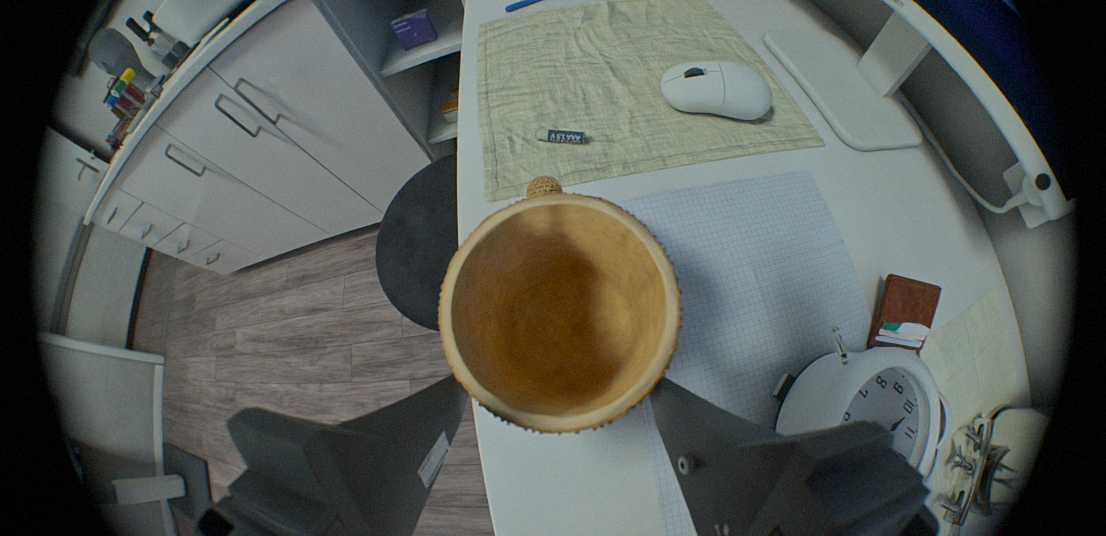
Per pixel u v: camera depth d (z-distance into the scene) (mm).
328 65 450
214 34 366
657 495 151
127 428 671
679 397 88
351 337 998
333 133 615
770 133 230
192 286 1280
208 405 961
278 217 850
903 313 140
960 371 124
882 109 214
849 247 185
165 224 633
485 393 91
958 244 161
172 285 1343
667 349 88
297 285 1120
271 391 955
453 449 823
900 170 199
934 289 131
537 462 168
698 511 66
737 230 204
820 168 212
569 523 151
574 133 238
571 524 151
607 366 172
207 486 770
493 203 238
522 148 253
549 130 243
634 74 272
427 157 793
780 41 264
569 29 316
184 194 568
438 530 725
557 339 186
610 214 107
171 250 778
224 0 271
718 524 57
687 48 282
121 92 257
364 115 598
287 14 322
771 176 215
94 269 941
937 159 195
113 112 428
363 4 465
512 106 275
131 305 1314
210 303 1192
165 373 1078
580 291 194
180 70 359
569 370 177
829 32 286
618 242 123
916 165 198
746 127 235
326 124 583
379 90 558
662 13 314
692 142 235
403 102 652
